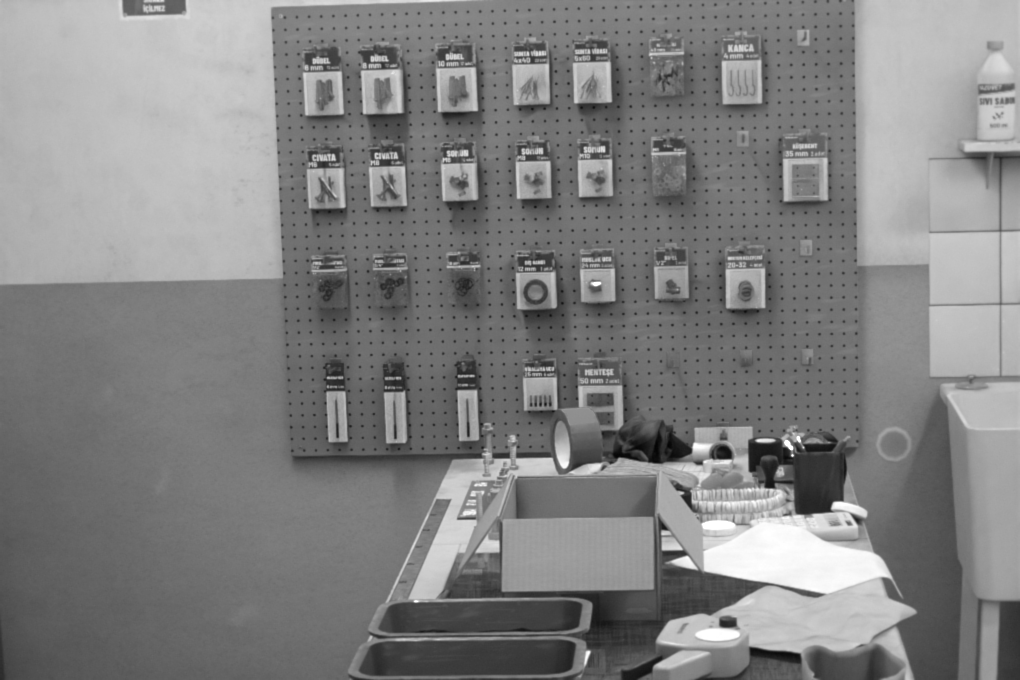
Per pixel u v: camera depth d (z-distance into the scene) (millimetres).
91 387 5141
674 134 4945
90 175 5070
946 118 4925
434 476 5118
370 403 5078
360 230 5023
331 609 5180
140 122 5044
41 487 5183
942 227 4957
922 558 5071
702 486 3750
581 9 4919
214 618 5201
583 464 3790
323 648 5195
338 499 5141
